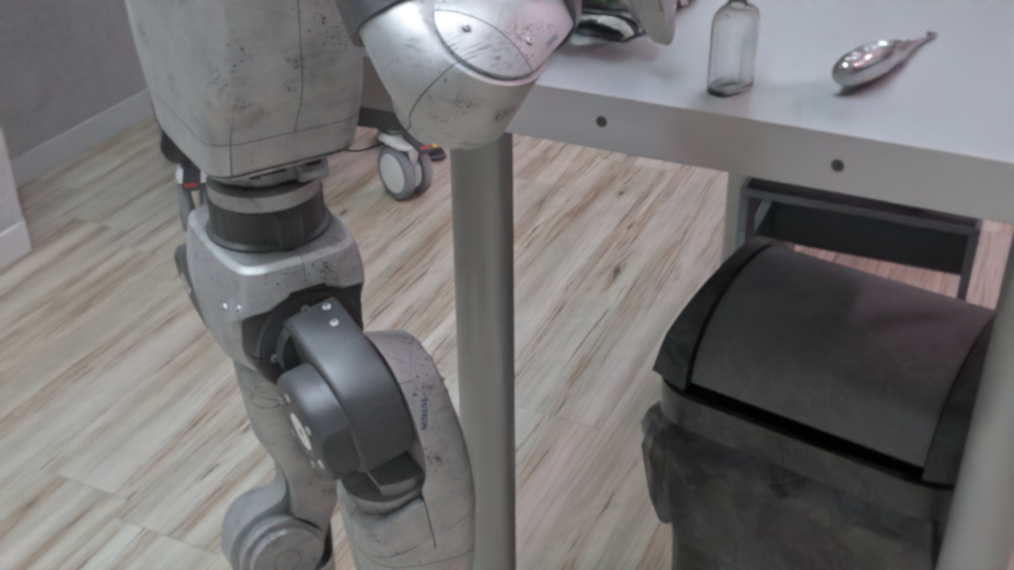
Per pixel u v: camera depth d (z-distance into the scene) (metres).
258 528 1.188
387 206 2.636
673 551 1.466
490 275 1.167
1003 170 0.824
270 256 0.890
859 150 0.862
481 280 1.169
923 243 1.980
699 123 0.906
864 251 2.029
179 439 1.939
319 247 0.901
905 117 0.887
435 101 0.584
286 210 0.888
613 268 2.395
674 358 1.302
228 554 1.197
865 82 0.925
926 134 0.860
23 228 2.448
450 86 0.577
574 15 0.618
